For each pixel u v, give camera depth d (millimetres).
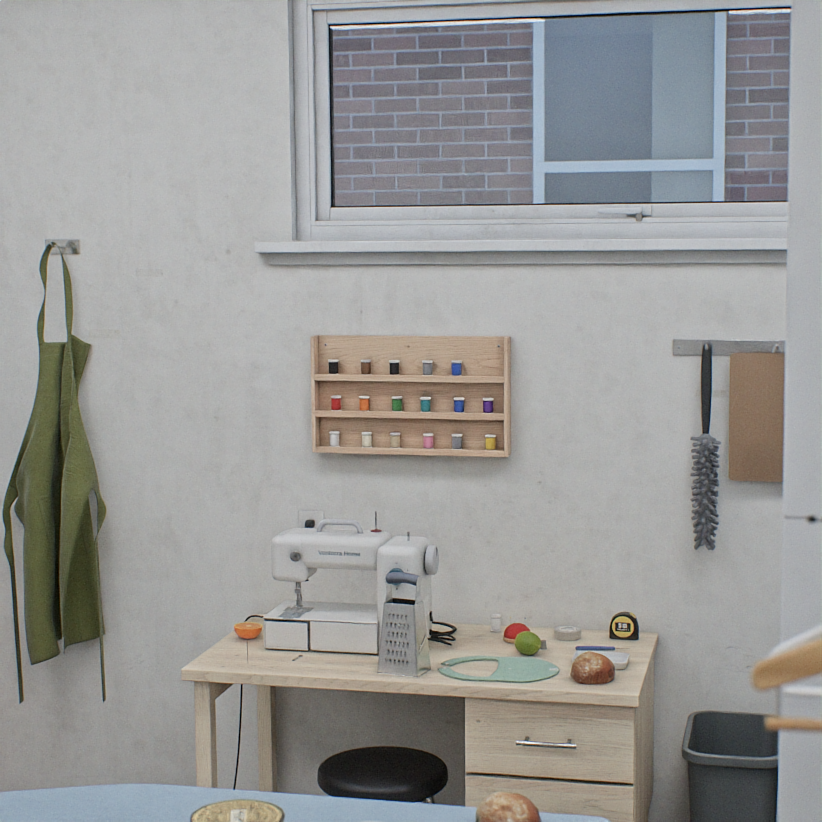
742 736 4059
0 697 4568
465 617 4228
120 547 4431
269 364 4273
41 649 4344
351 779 3841
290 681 3758
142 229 4311
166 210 4290
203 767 3866
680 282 4003
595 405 4087
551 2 4057
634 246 3970
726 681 4090
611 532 4114
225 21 4194
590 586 4143
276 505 4313
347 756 4003
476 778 3701
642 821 3844
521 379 4123
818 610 2162
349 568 3944
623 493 4096
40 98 4335
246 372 4290
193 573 4390
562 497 4133
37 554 4343
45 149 4348
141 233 4313
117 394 4381
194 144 4251
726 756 3732
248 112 4207
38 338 4351
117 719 4492
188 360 4323
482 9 4098
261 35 4176
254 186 4226
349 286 4198
